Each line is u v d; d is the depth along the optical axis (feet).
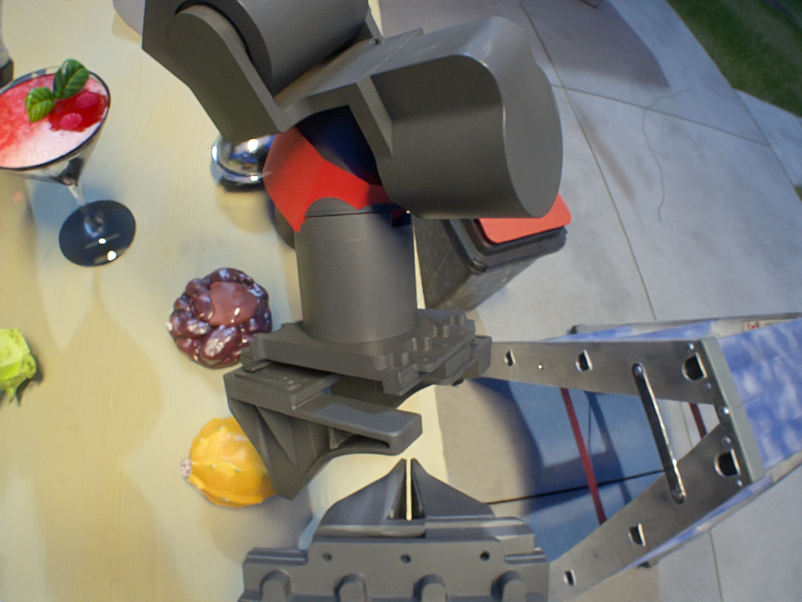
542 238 3.221
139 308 1.393
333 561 0.361
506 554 0.371
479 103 0.455
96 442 1.190
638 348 2.191
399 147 0.529
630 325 3.820
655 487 2.094
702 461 1.819
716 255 5.993
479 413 4.146
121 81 1.789
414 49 0.498
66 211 1.473
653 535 2.095
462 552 0.356
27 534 1.028
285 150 0.653
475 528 0.395
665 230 5.910
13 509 1.045
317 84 0.554
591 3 8.712
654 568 3.809
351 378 0.936
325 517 0.426
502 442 4.070
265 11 0.451
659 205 6.122
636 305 5.164
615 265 5.360
